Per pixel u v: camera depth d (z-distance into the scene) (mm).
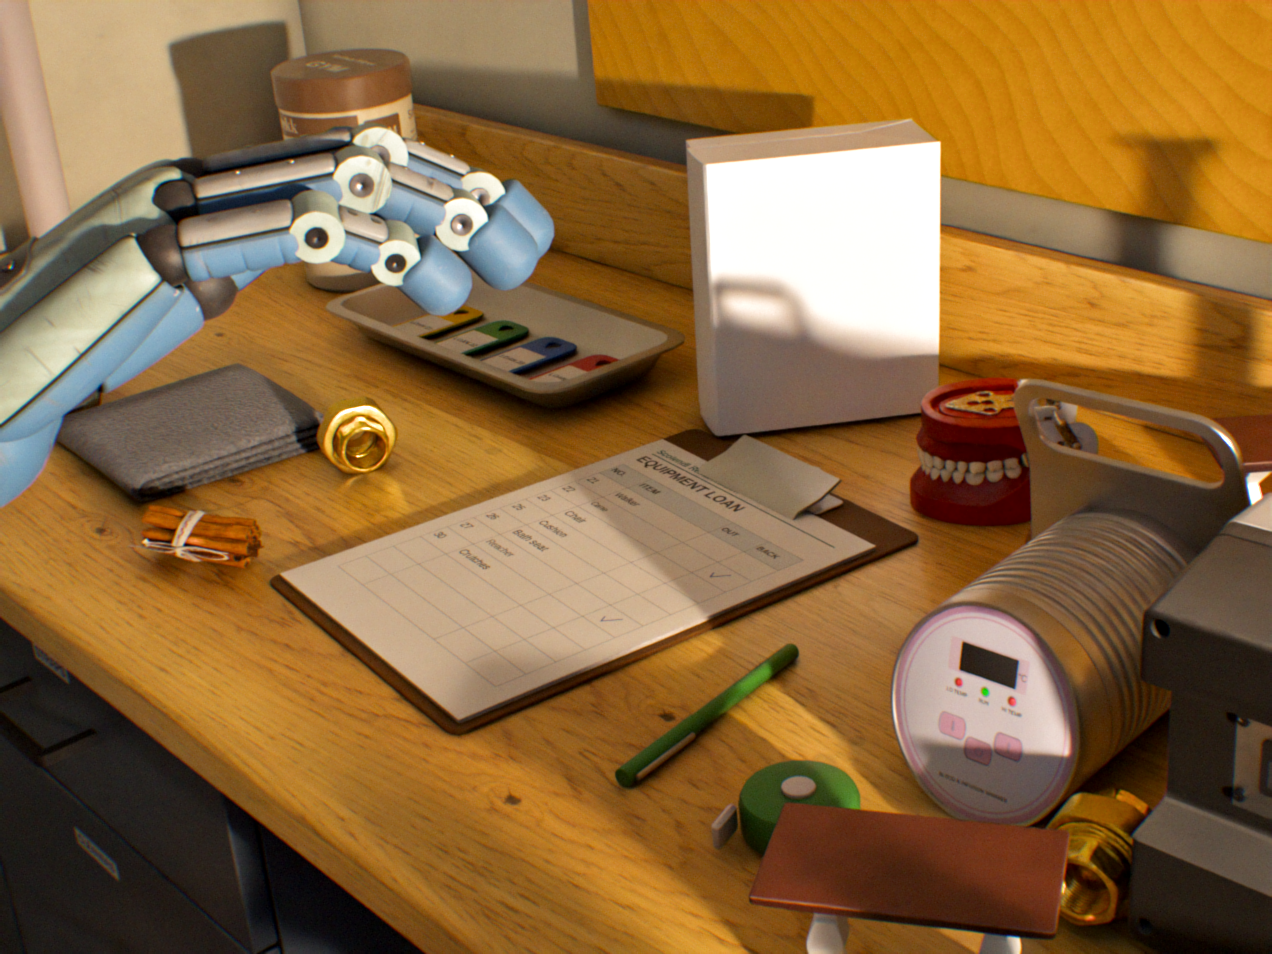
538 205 430
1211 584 698
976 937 777
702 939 790
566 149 1607
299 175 395
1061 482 922
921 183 1206
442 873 845
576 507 1170
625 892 823
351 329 1520
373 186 398
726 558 1092
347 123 1540
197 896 1142
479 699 969
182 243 378
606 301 1535
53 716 1247
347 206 399
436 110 1761
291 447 1284
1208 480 1150
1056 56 1220
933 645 850
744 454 1202
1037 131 1252
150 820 1163
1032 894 696
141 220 388
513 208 424
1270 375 1141
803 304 1225
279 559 1148
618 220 1584
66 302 378
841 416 1261
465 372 1385
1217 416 1181
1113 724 820
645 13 1516
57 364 378
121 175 1871
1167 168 1183
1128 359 1219
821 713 943
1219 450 835
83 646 1070
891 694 869
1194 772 738
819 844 734
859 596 1050
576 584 1076
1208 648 675
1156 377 1207
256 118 1953
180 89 1888
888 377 1256
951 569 1071
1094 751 814
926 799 869
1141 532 874
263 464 1276
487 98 1747
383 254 388
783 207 1196
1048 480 927
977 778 842
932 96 1312
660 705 961
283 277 1658
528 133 1655
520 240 411
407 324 1497
